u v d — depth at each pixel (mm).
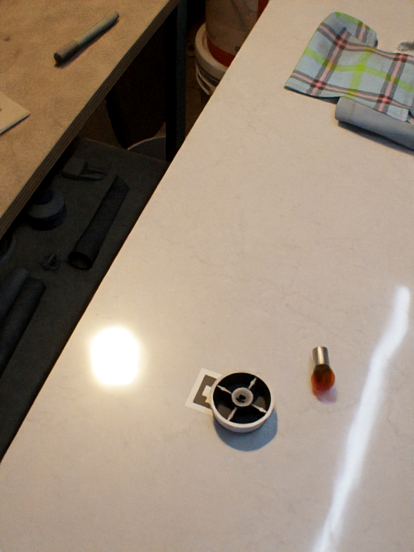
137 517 603
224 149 870
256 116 907
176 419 660
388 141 891
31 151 756
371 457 643
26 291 1069
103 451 638
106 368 689
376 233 800
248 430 645
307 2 1073
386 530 601
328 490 623
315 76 958
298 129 896
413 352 710
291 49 996
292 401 675
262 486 624
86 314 724
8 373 1025
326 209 818
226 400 670
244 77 954
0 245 1163
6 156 751
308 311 735
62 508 605
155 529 597
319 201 825
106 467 629
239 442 649
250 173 847
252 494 619
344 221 809
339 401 676
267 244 785
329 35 983
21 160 748
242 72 960
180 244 781
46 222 1172
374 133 898
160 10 921
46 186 1174
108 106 2057
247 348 707
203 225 798
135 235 786
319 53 971
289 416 665
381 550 591
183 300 738
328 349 710
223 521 604
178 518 604
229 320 726
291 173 850
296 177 846
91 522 599
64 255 1155
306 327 724
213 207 814
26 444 639
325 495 620
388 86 932
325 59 974
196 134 884
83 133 1708
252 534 598
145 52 1929
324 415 667
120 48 867
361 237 796
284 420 663
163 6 926
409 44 1004
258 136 885
